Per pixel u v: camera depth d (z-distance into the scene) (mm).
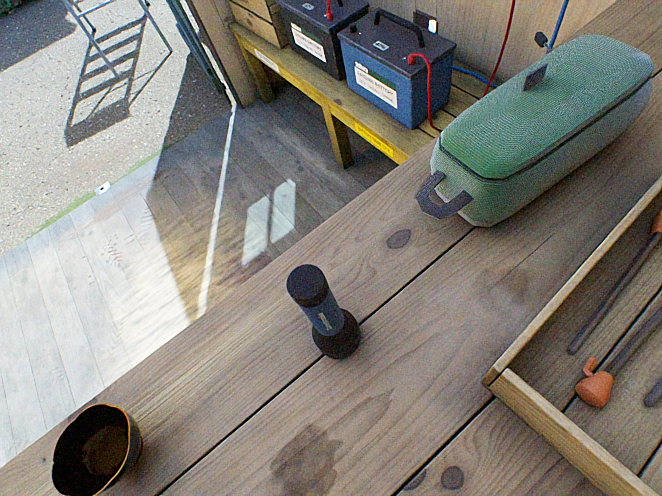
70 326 1583
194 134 2079
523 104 411
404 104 1137
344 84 1378
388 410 383
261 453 385
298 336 441
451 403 376
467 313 418
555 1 949
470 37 1229
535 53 1080
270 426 397
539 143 384
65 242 1839
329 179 1730
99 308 1602
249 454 387
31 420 1401
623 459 322
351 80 1307
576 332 380
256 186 1793
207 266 1609
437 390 384
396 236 485
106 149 2155
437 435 364
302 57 1514
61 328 1586
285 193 1737
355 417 386
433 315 424
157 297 1576
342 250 489
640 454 322
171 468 393
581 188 471
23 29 3247
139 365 460
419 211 498
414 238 479
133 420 384
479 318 413
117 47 2766
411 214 498
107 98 2439
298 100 2061
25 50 3028
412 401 383
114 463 390
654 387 340
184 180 1906
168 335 1475
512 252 445
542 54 1065
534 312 406
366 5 1247
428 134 1186
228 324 466
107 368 1452
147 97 2359
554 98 408
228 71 1929
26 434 1377
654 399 333
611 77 407
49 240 1867
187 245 1688
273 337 446
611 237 355
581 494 322
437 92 1151
